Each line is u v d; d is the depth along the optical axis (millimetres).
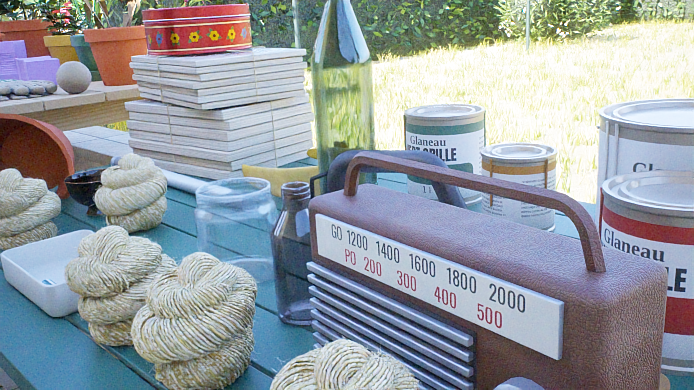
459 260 358
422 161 693
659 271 321
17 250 728
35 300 648
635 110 676
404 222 405
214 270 477
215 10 1123
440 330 372
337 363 337
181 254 775
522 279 326
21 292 683
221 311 466
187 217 916
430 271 373
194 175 1147
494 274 339
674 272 456
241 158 1100
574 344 308
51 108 1284
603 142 632
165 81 1123
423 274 378
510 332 333
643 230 462
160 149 1189
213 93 1056
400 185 1009
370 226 417
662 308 325
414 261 382
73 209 989
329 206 454
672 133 559
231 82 1068
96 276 532
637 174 536
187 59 1056
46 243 749
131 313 548
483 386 364
